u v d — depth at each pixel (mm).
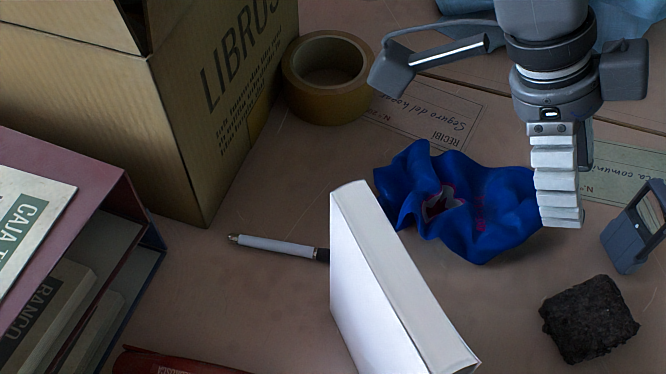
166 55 391
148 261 533
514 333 498
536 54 293
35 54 407
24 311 408
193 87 443
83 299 432
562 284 523
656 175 591
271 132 623
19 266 365
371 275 327
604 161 601
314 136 620
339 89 593
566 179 328
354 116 627
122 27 346
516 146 613
